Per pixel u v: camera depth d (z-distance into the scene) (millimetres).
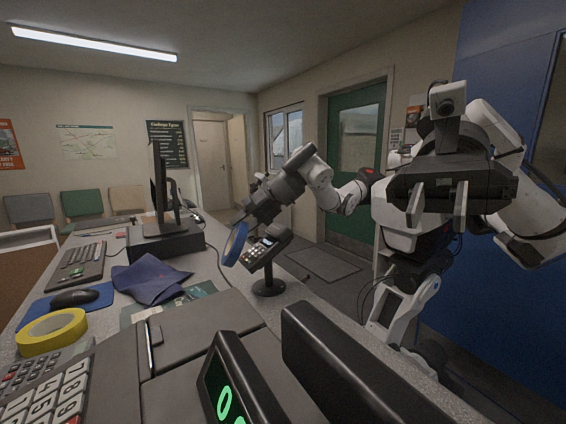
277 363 269
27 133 2921
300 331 170
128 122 3442
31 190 3043
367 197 1014
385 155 2397
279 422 164
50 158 3077
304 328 170
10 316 1418
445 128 298
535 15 966
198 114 5063
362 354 147
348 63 2604
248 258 698
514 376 1205
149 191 3769
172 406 226
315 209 3473
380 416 116
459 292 1377
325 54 2647
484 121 348
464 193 238
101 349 308
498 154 377
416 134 2106
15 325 615
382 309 1016
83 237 1262
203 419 214
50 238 1894
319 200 755
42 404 249
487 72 1123
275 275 833
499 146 355
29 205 2990
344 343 155
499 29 1065
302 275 2690
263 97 4209
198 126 5161
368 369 136
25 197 2963
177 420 214
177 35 2143
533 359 1130
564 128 1398
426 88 1995
